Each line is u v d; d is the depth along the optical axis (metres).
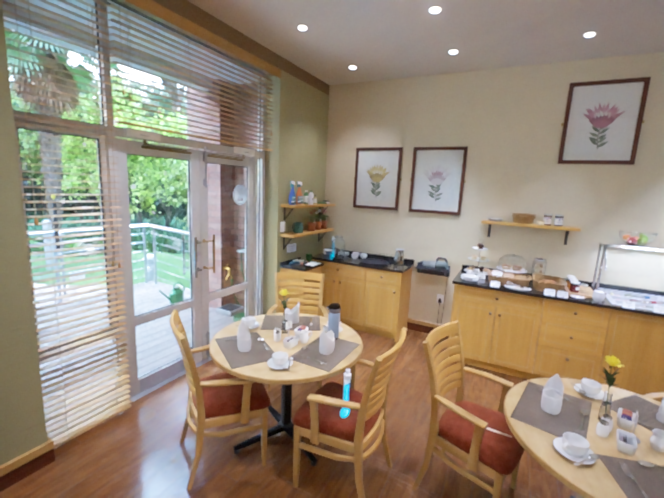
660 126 3.212
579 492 1.305
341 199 4.800
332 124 4.717
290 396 2.498
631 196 3.372
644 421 1.715
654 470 1.403
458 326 2.275
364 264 4.235
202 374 3.268
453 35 3.017
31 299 1.999
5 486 1.984
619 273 3.493
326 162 4.832
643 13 2.520
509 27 2.826
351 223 4.778
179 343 1.928
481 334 3.536
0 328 1.891
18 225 1.906
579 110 3.462
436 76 4.037
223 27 2.979
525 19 2.686
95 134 2.307
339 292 4.442
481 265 4.079
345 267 4.353
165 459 2.255
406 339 4.258
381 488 2.114
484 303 3.484
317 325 2.708
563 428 1.633
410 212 4.383
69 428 2.340
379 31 3.009
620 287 3.487
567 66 3.469
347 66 3.910
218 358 2.130
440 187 4.167
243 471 2.190
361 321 4.351
